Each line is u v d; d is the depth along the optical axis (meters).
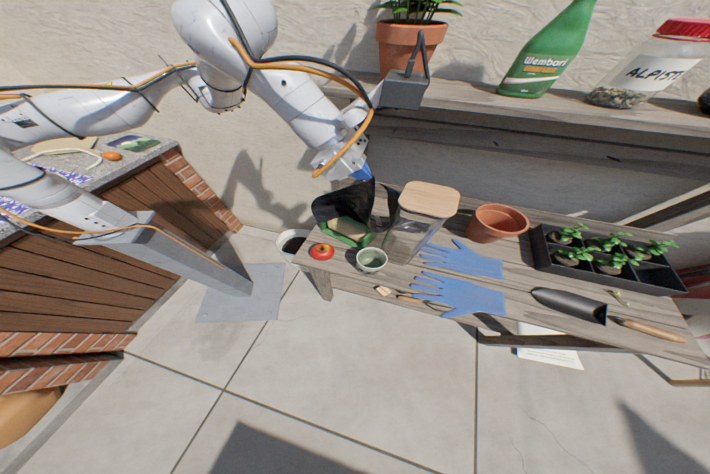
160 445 0.896
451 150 0.643
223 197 1.365
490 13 0.384
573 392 1.025
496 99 0.398
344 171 0.313
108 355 1.078
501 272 0.609
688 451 0.899
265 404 0.985
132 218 0.579
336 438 0.914
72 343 0.900
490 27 0.399
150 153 0.887
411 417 0.961
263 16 0.222
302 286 1.366
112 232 0.522
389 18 0.426
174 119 0.851
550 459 0.880
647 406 0.993
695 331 0.775
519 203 0.751
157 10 0.526
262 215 1.447
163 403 0.984
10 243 0.659
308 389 1.023
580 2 0.296
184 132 0.905
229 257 1.502
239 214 1.543
